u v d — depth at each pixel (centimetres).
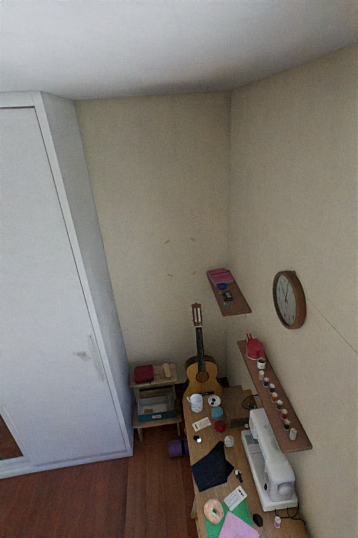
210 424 174.0
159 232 209.2
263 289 154.1
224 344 267.6
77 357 179.3
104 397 198.7
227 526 130.3
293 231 112.7
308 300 106.6
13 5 36.1
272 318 145.3
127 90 135.5
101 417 208.0
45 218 137.5
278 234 127.2
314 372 107.7
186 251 218.8
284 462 129.1
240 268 195.1
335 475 101.4
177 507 199.3
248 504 137.4
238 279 203.3
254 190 151.5
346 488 95.7
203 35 53.2
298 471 133.3
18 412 195.6
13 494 213.7
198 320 228.5
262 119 130.8
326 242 91.1
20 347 170.6
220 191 200.7
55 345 173.0
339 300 87.5
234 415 169.3
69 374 185.1
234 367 247.1
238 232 190.4
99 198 193.0
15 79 86.8
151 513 197.3
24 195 131.5
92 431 214.1
